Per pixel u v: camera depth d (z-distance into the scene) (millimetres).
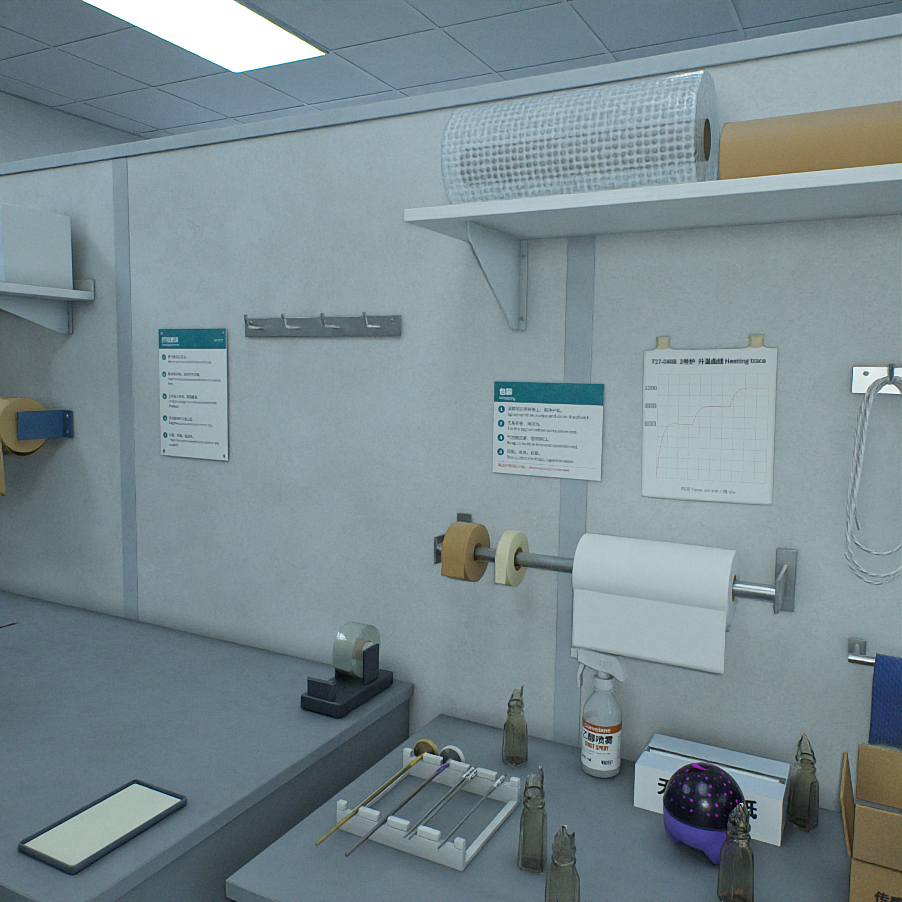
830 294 1227
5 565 2245
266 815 1263
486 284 1493
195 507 1888
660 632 1239
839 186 1003
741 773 1251
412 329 1575
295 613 1771
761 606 1310
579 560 1292
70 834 1085
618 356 1388
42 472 2138
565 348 1429
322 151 1641
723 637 1196
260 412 1772
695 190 1076
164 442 1911
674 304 1337
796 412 1263
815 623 1274
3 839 1086
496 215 1222
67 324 2036
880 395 1207
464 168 1286
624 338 1380
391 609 1651
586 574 1283
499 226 1316
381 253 1594
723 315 1302
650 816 1254
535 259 1445
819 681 1279
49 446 2116
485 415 1516
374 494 1648
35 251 1887
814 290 1237
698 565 1214
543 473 1466
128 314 1937
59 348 2067
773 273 1262
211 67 4140
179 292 1857
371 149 1586
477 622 1559
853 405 1225
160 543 1952
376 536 1654
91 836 1081
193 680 1634
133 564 1999
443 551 1411
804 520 1270
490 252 1343
